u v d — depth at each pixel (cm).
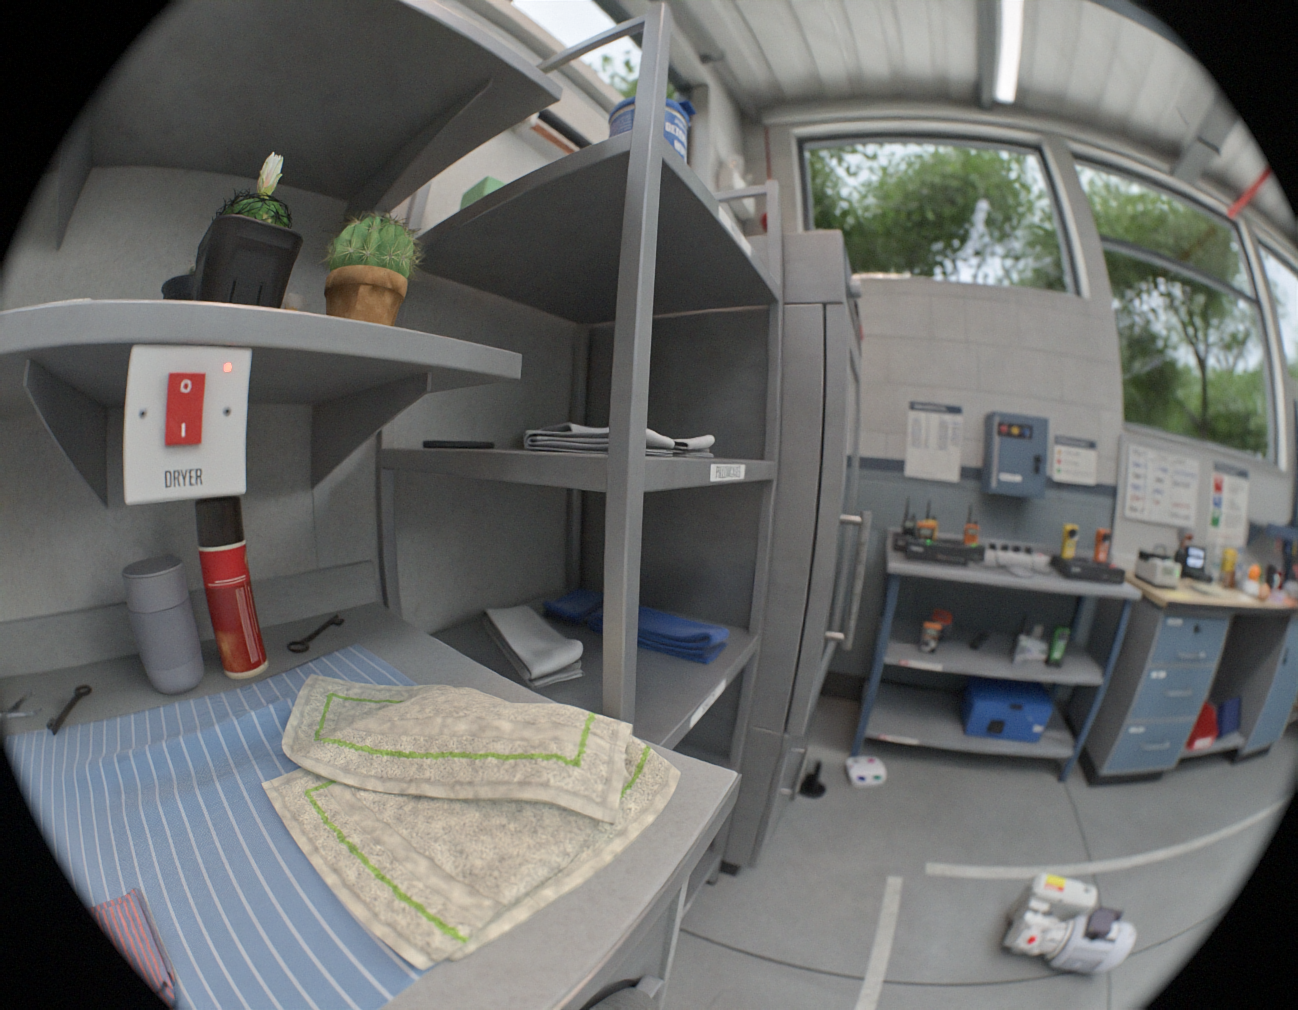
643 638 76.0
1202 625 61.0
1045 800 93.4
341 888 13.4
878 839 102.6
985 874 73.0
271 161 16.9
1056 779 101.7
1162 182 65.0
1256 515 57.0
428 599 71.9
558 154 82.6
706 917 80.4
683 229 50.5
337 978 7.4
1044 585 107.3
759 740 87.4
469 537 79.8
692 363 88.9
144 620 19.4
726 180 163.8
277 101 18.6
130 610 18.5
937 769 132.3
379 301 31.6
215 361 14.8
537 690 58.1
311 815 18.1
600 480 37.6
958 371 159.9
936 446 167.7
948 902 68.2
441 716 28.1
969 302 152.2
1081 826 71.3
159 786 11.3
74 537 15.5
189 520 33.4
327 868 14.4
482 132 37.0
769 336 76.7
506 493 87.4
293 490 48.3
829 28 107.9
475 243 52.8
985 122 122.4
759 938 71.7
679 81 146.6
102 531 20.2
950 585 169.3
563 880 19.2
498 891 16.4
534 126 69.2
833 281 72.6
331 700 31.6
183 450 13.8
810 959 62.1
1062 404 134.4
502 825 21.9
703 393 88.3
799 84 156.7
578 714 30.0
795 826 115.0
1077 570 106.1
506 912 15.9
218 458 16.0
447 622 76.0
